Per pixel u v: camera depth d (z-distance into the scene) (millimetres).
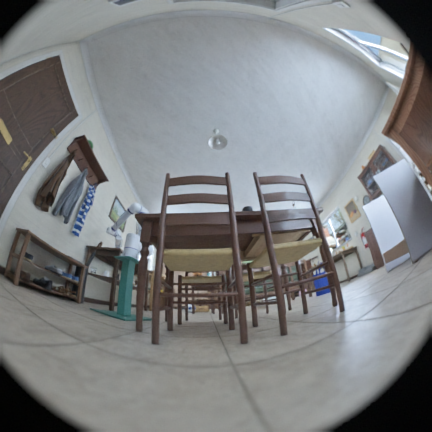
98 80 1516
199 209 4312
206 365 268
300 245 725
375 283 649
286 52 1312
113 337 413
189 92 1918
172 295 583
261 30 1104
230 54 1450
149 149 2703
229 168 3161
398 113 296
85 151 1668
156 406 82
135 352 311
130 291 1288
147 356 298
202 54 1456
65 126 1254
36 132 840
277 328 603
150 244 975
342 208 3278
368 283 829
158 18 952
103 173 2024
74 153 1451
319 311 695
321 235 740
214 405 95
